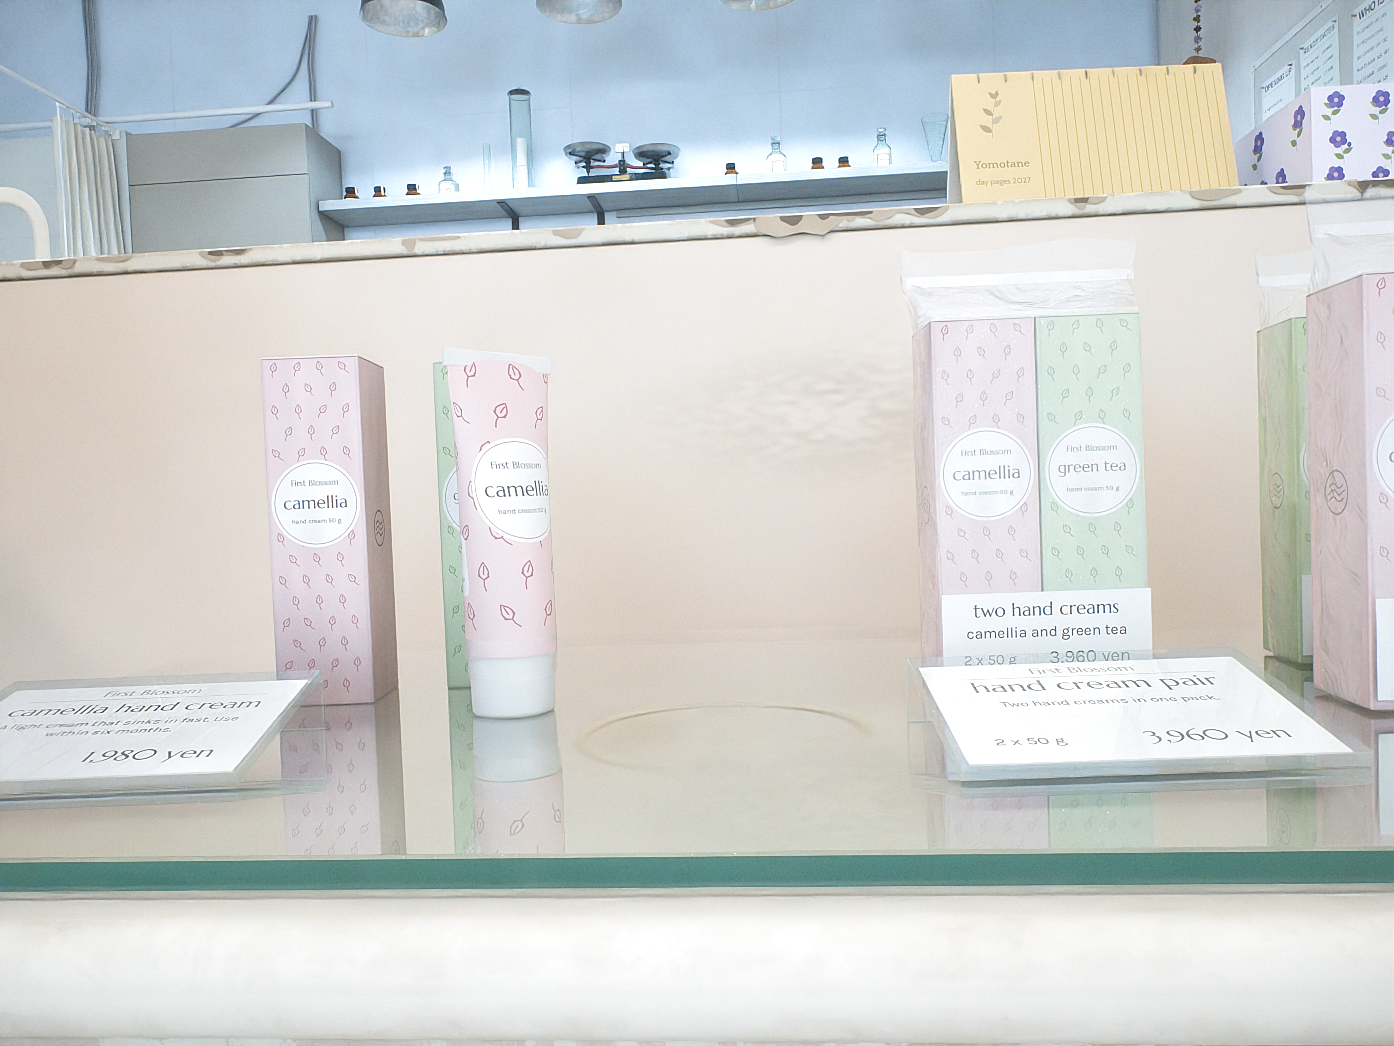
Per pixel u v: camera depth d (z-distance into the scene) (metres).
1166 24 4.157
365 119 4.543
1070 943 0.191
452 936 0.201
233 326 0.649
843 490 0.621
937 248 0.612
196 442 0.654
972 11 4.313
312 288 0.644
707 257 0.623
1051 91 0.764
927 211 0.609
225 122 4.596
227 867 0.219
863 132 4.367
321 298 0.644
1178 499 0.605
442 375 0.406
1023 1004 0.188
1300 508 0.385
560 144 4.475
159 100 4.617
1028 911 0.198
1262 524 0.418
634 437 0.631
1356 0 2.806
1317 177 0.704
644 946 0.197
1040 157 0.754
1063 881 0.204
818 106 4.379
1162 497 0.606
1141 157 0.752
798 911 0.202
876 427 0.618
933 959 0.191
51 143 4.300
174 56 4.605
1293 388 0.384
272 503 0.382
